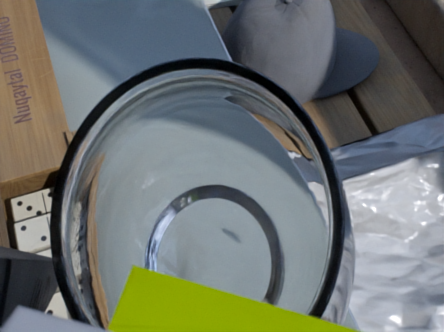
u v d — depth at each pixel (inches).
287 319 2.67
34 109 18.86
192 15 24.18
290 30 36.20
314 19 36.43
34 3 21.46
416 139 37.08
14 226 17.62
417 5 66.25
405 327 30.57
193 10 24.35
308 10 36.48
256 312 2.64
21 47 20.27
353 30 42.43
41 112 18.81
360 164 35.74
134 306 2.39
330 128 37.51
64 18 23.72
